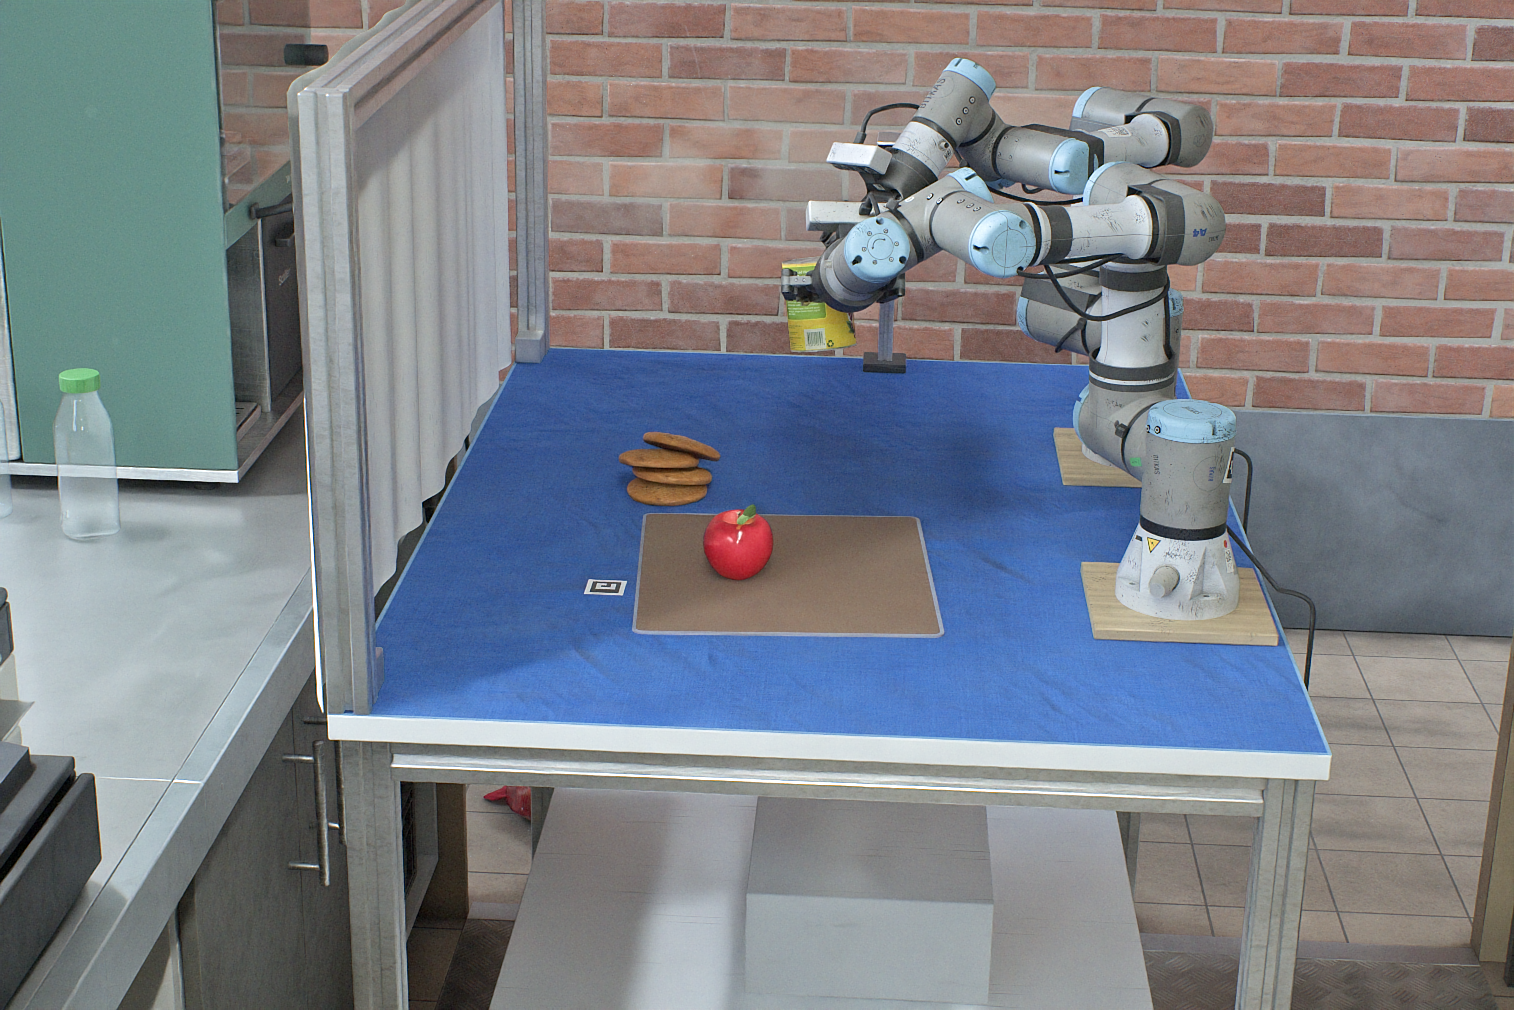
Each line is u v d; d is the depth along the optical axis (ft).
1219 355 14.758
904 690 7.479
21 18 8.635
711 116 14.439
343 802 8.514
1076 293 9.494
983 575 8.416
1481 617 15.240
